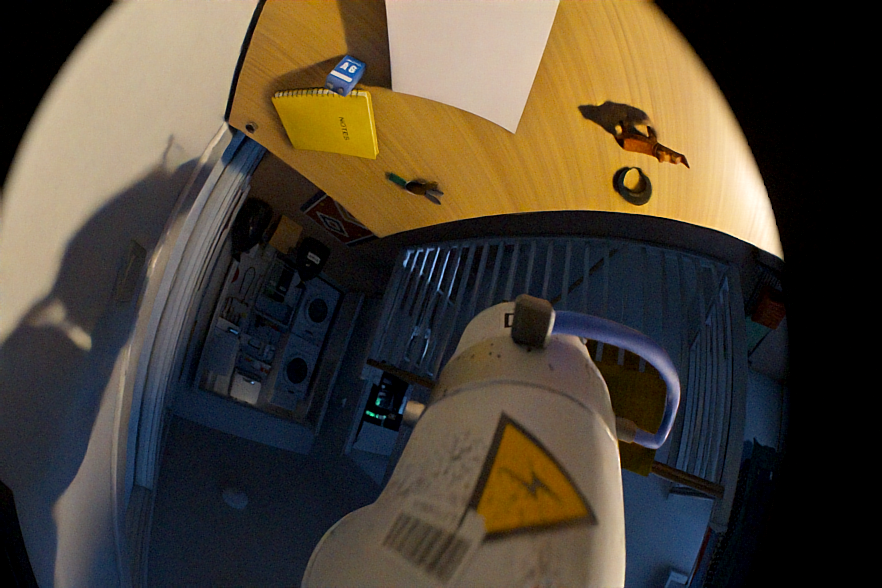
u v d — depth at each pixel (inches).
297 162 14.72
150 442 37.03
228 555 54.24
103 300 6.20
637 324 51.97
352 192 16.42
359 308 152.34
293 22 4.98
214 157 13.36
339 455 139.34
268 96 9.23
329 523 99.32
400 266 83.92
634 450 25.48
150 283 11.63
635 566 34.38
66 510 3.53
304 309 157.64
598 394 2.11
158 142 5.41
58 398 3.48
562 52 3.29
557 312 2.39
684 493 24.24
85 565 4.27
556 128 6.08
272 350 164.14
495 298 96.01
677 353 39.47
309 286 156.86
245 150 39.38
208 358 126.40
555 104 5.22
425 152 10.79
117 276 6.94
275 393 157.68
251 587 48.49
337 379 163.08
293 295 157.49
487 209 12.60
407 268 87.15
